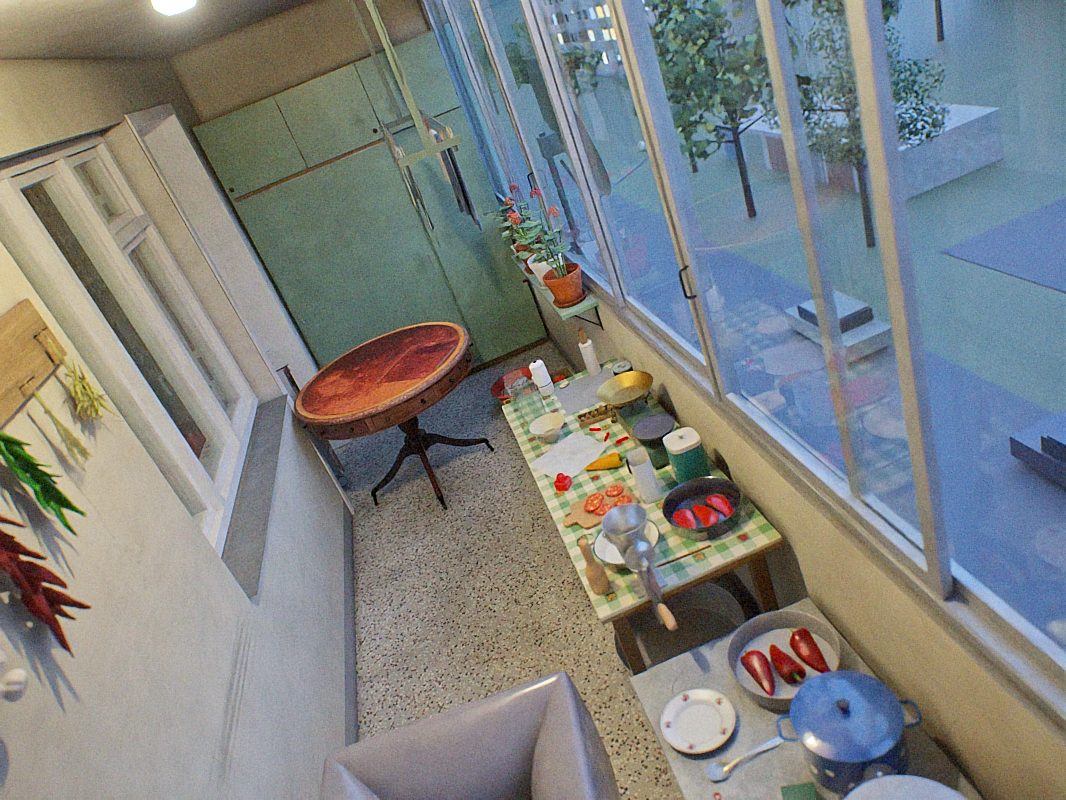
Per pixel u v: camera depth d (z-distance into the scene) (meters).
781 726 1.798
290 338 5.026
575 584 3.379
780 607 2.508
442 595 3.628
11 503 1.617
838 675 1.703
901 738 1.566
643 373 2.781
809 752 1.610
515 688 2.032
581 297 3.416
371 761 2.012
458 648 3.290
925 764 1.615
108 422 2.165
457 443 4.514
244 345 3.998
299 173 4.850
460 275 5.310
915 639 1.570
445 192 5.069
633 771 2.525
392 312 5.319
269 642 2.607
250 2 3.666
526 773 1.962
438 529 4.107
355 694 3.244
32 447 1.770
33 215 2.530
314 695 2.798
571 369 5.181
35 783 1.364
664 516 2.236
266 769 2.211
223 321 3.927
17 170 2.553
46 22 2.171
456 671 3.180
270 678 2.495
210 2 3.111
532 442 2.969
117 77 3.644
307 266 5.060
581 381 3.256
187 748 1.869
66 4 2.039
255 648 2.479
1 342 1.789
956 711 1.523
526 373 5.124
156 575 2.069
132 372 2.773
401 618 3.588
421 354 4.177
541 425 2.961
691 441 2.343
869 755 1.533
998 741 1.401
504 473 4.356
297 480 3.740
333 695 2.986
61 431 1.914
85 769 1.499
